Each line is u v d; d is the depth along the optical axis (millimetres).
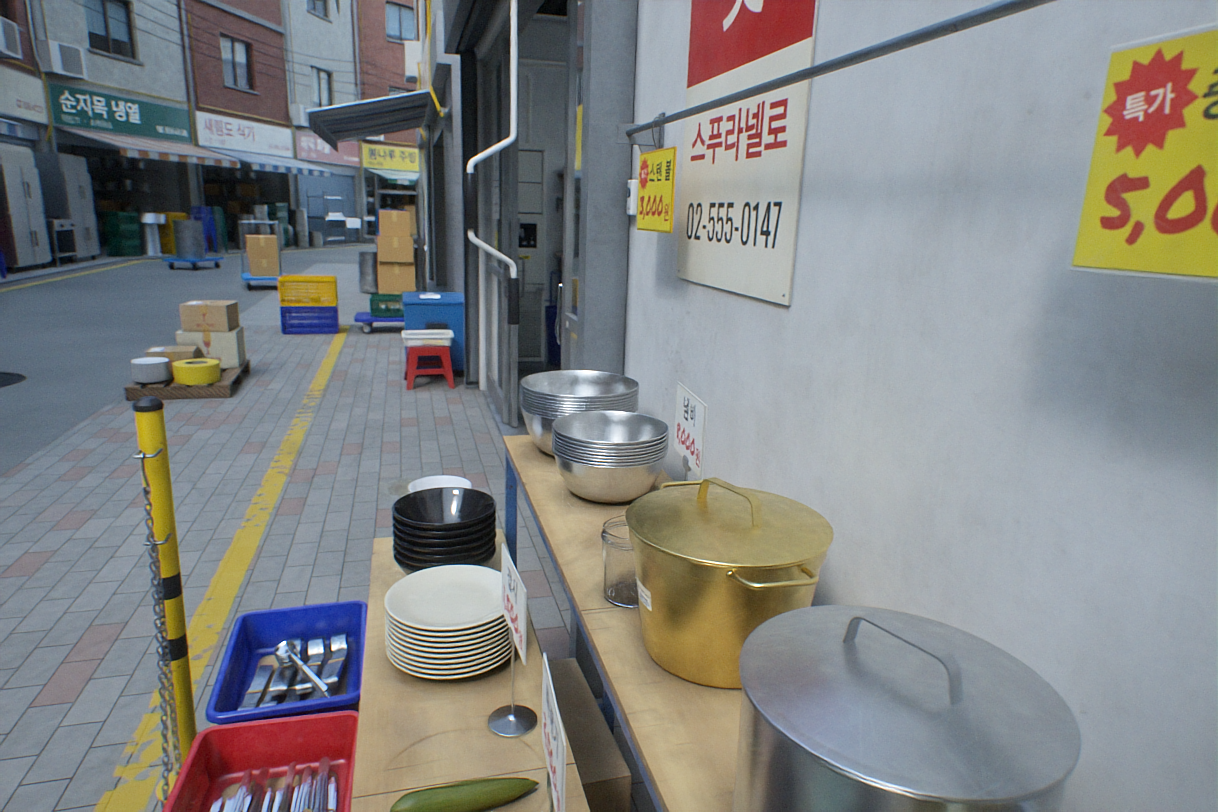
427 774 986
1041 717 528
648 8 1603
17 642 2249
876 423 868
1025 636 669
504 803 935
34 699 2000
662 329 1576
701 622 785
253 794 1202
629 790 1428
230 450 4011
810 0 970
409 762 1006
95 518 3118
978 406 714
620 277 1798
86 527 3032
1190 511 527
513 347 4454
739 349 1216
